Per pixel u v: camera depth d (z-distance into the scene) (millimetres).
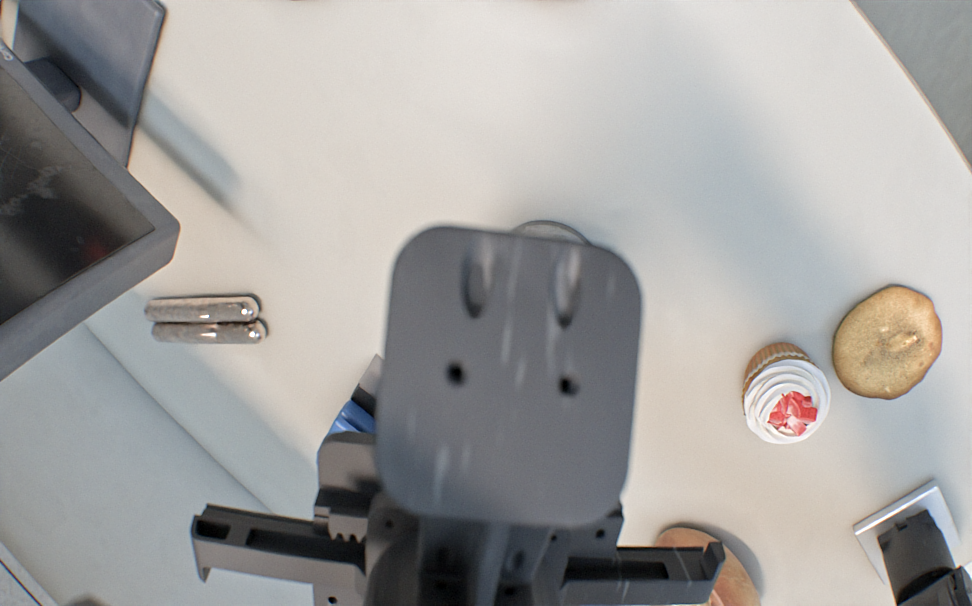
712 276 387
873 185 325
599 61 347
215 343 533
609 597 163
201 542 149
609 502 97
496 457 96
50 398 551
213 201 483
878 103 303
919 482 403
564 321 100
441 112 392
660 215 380
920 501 398
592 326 98
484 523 102
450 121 393
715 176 357
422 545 116
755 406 371
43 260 292
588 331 98
